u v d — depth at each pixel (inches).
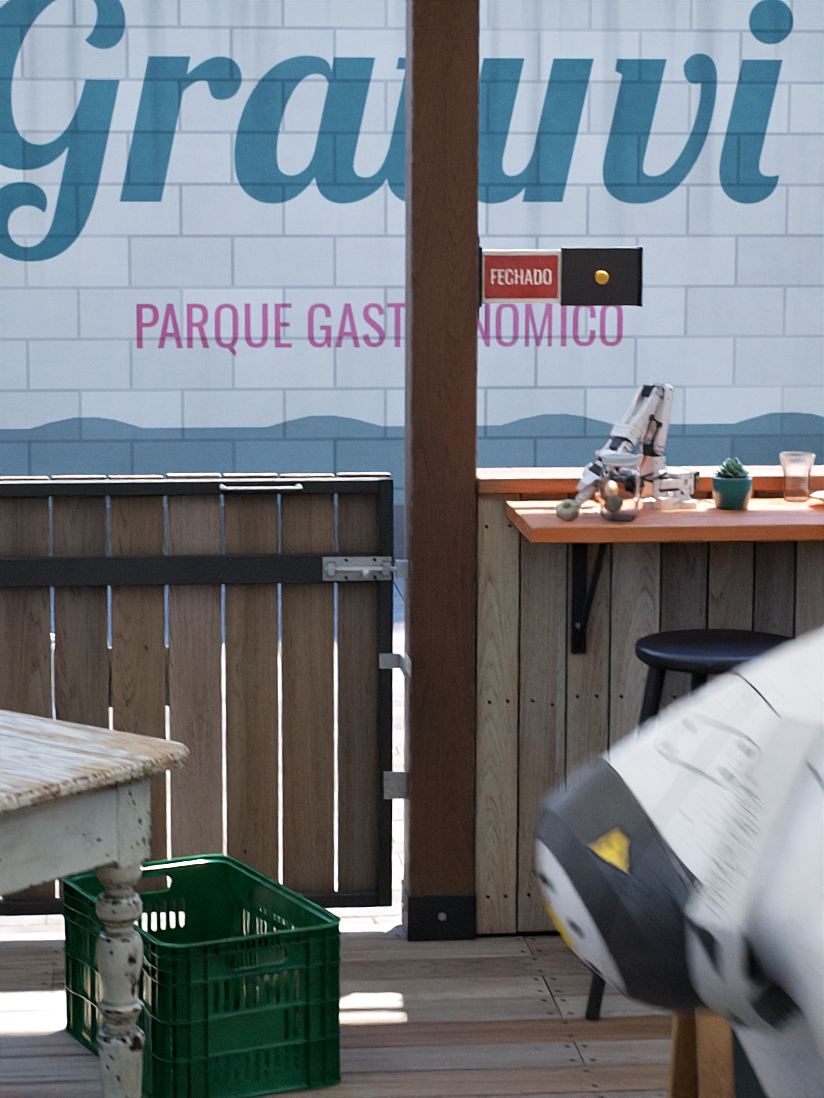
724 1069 125.59
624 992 43.42
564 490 229.82
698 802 42.19
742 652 208.69
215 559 230.47
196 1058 194.17
